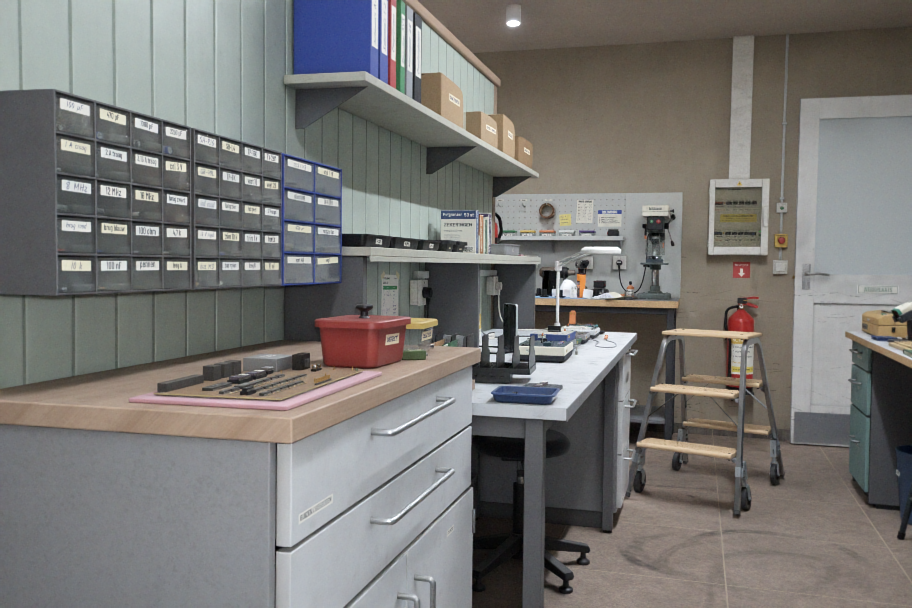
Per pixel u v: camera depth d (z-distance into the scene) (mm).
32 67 1217
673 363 5407
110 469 1039
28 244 1059
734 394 3768
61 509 1059
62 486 1057
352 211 2337
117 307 1403
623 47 5493
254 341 1834
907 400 3780
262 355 1334
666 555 3163
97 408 1034
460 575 1732
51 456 1060
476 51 5711
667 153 5445
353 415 1141
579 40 5406
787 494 4042
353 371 1308
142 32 1450
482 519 3571
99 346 1362
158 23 1492
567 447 2899
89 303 1338
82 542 1053
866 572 3029
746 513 3719
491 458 3573
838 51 5164
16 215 1062
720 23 5009
